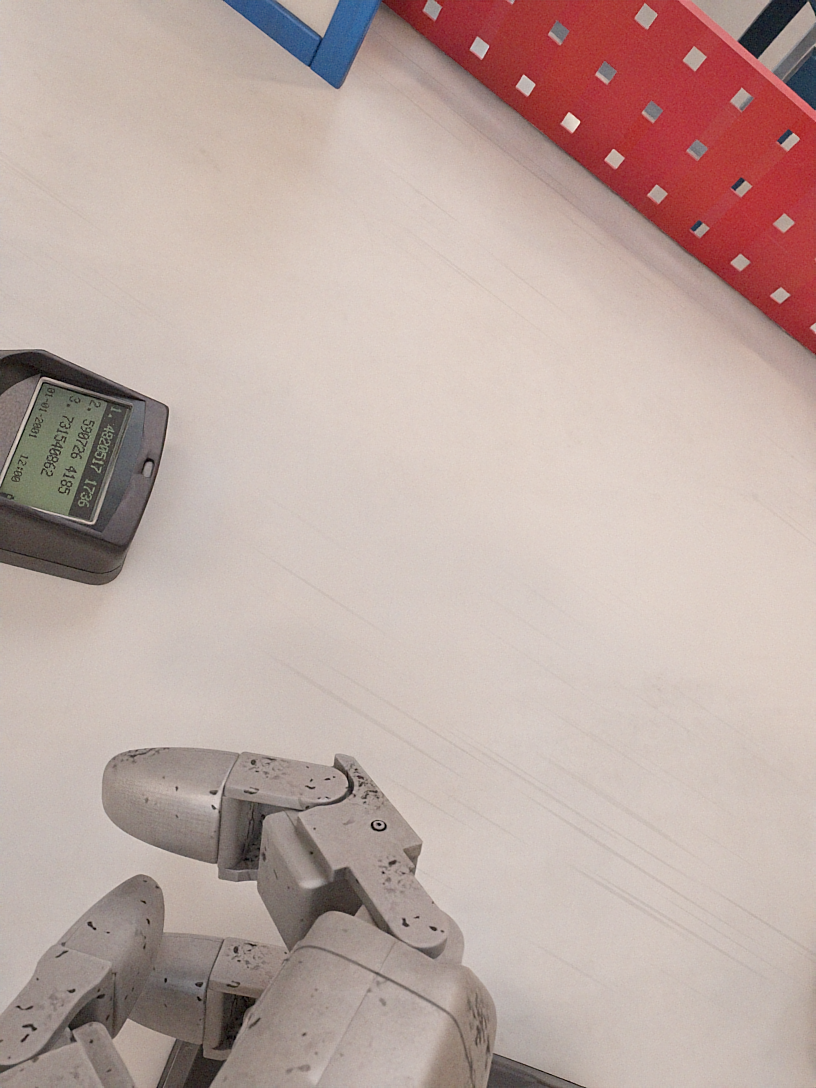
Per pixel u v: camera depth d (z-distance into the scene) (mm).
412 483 379
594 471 438
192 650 301
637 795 365
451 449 398
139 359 341
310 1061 119
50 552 273
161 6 433
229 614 313
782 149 493
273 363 371
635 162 533
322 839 166
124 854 264
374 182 453
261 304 382
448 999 131
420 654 344
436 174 480
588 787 355
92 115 382
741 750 404
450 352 425
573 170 548
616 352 489
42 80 377
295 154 433
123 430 290
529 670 366
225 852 183
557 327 473
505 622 371
